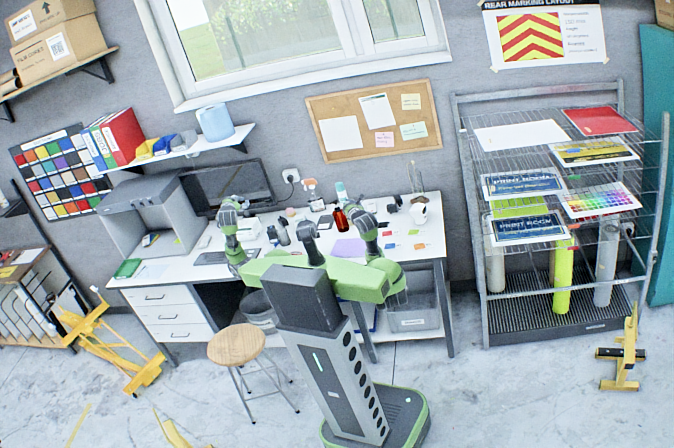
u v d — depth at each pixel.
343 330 1.715
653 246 2.208
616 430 2.059
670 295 2.599
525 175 2.429
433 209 2.722
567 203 2.369
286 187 3.036
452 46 2.350
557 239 2.365
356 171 2.903
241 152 2.847
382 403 2.387
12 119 2.914
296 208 3.126
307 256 1.759
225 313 3.135
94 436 2.831
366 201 2.981
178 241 3.076
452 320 3.137
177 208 2.855
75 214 3.402
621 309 2.614
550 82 2.378
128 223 3.102
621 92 2.286
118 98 2.768
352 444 2.201
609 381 2.302
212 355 2.482
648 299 2.712
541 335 2.717
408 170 2.852
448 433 2.386
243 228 2.849
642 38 2.060
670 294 2.594
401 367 2.892
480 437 2.307
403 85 2.518
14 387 3.426
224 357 2.450
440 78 2.474
